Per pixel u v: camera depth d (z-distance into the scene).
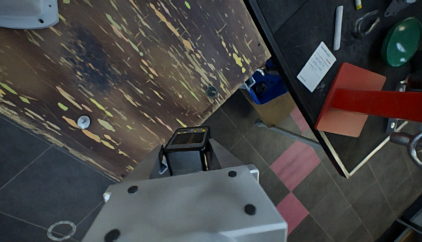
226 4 0.502
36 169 1.148
